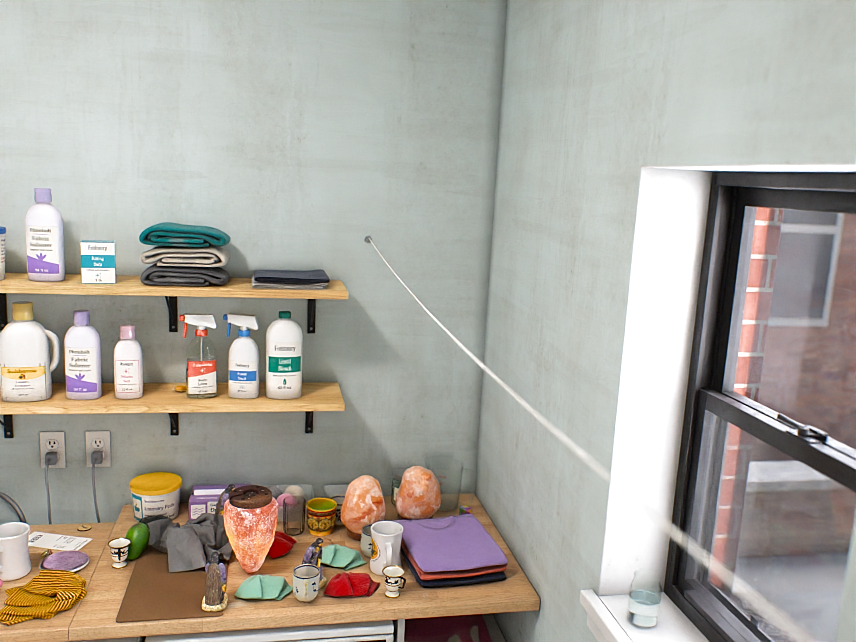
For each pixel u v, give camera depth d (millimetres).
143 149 2226
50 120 2164
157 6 2162
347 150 2339
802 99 1029
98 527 2251
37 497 2357
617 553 1632
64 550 2107
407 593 1980
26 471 2336
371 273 2425
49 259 2074
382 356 2484
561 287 1876
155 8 2162
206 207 2291
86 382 2140
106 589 1927
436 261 2459
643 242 1507
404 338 2487
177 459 2419
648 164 1449
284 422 2463
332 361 2455
